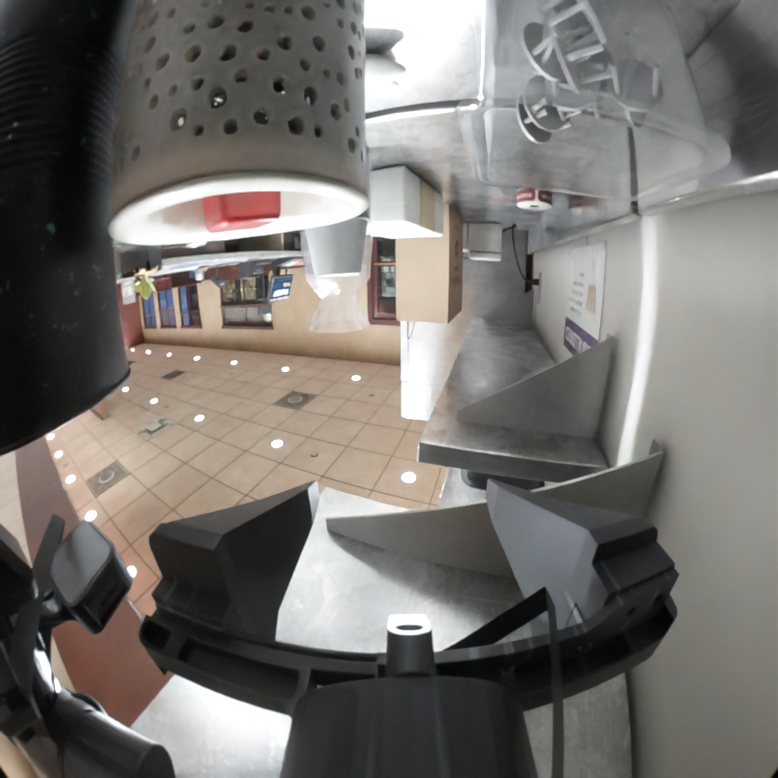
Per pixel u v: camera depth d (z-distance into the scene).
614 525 0.067
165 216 0.096
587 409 0.412
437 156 0.452
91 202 0.066
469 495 0.791
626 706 0.139
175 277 7.249
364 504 0.445
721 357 0.140
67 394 0.063
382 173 0.515
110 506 2.284
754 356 0.099
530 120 0.178
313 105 0.065
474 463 0.423
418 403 1.815
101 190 0.071
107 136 0.067
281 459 3.411
